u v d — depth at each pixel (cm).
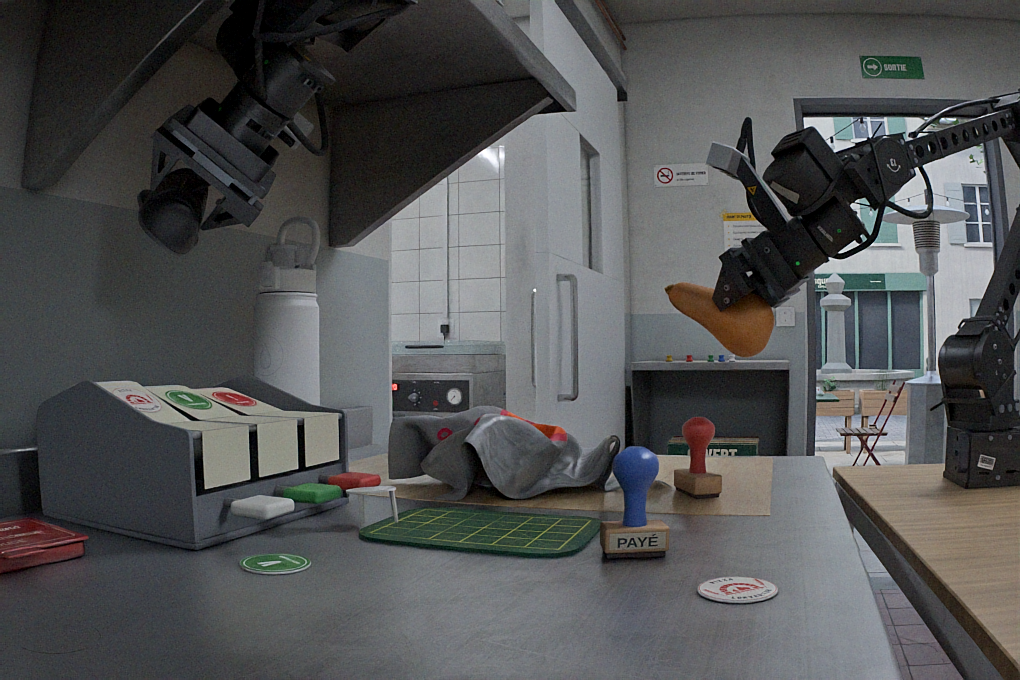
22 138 61.1
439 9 79.0
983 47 270.7
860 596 39.9
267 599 42.9
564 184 216.4
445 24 83.3
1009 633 34.5
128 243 75.9
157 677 30.1
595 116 256.0
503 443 75.3
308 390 83.6
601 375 256.1
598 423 252.0
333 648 35.7
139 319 77.7
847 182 72.8
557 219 209.0
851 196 74.0
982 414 78.1
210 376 89.0
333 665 33.5
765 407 312.0
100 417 56.4
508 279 220.4
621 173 321.5
